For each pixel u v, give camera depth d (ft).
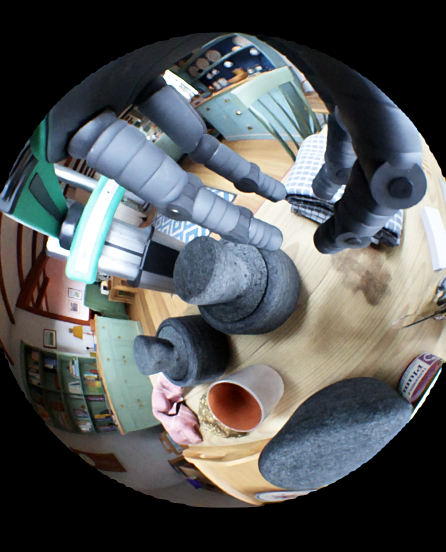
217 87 2.902
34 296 4.421
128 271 1.774
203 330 0.713
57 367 1.943
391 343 0.278
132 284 1.947
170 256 2.252
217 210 0.205
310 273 0.609
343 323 0.461
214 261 0.375
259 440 0.440
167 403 0.807
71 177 0.749
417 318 0.203
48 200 0.300
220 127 5.216
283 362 0.572
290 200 0.604
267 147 4.368
